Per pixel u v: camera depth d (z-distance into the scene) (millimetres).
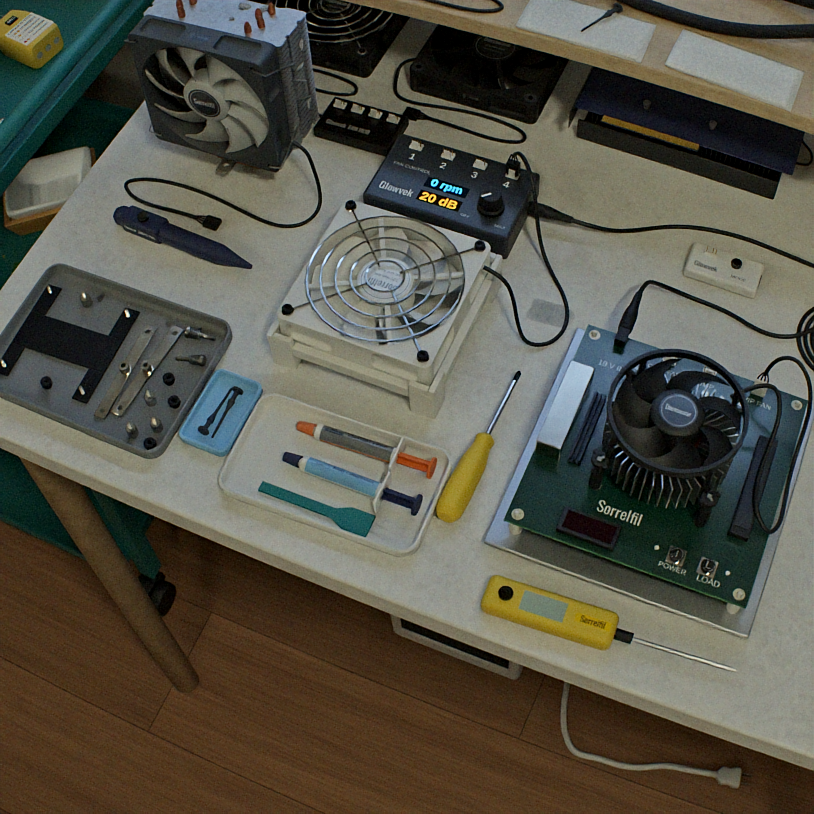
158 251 938
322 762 1467
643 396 756
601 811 1420
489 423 844
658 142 958
